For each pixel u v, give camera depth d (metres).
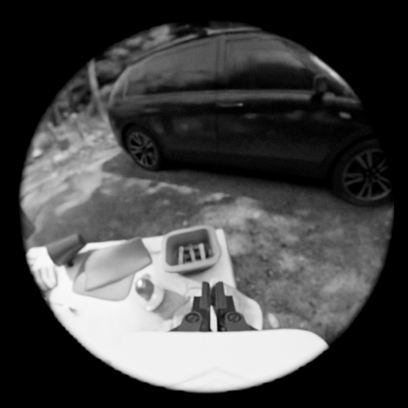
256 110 1.395
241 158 1.761
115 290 0.449
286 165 1.594
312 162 1.450
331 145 1.280
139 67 1.762
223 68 1.372
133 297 0.431
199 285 0.442
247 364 0.050
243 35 1.205
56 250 0.484
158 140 2.094
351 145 1.235
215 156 1.893
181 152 2.072
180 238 0.517
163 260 0.436
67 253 0.502
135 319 0.385
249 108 1.412
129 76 1.859
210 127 1.684
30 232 1.745
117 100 2.076
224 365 0.050
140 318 0.387
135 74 1.806
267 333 0.065
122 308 0.409
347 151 1.264
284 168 1.637
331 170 1.462
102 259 0.498
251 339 0.063
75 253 0.525
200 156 1.990
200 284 0.444
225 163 1.919
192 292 0.429
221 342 0.062
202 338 0.064
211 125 1.666
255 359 0.052
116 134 2.425
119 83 1.971
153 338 0.064
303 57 1.087
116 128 2.330
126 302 0.421
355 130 1.118
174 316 0.365
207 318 0.105
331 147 1.290
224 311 0.103
